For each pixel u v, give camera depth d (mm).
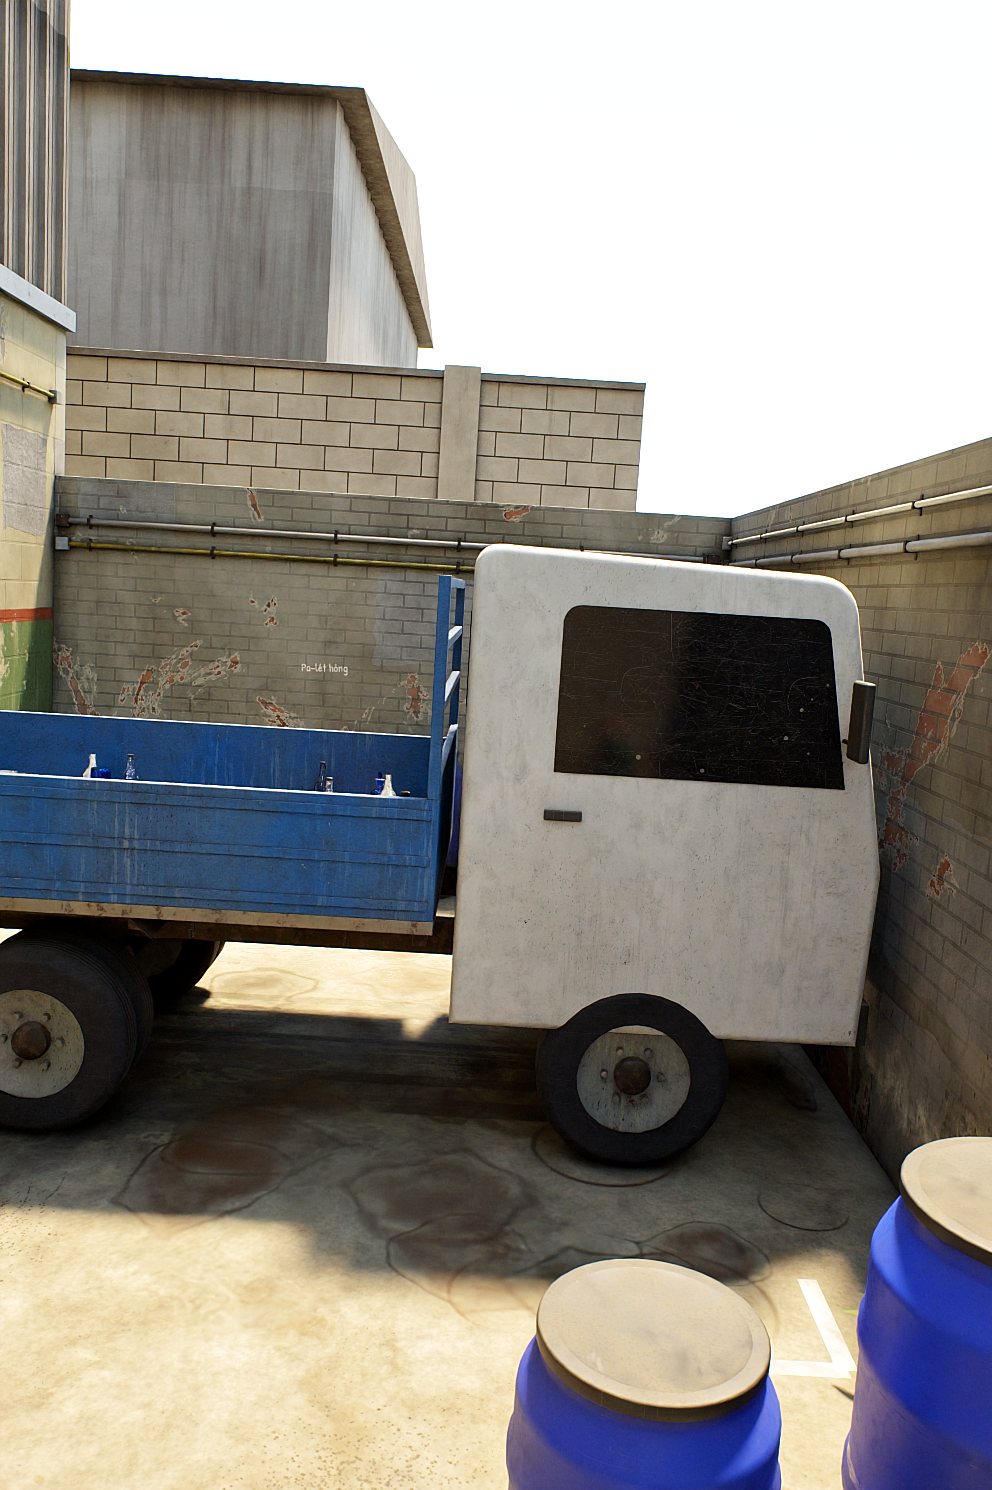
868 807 3316
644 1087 3428
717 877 3340
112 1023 3391
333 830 3300
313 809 3286
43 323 6225
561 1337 1686
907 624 3637
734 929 3360
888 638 3805
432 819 3296
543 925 3358
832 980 3381
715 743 3285
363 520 6541
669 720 3276
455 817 6348
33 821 3295
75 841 3297
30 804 3289
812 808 3314
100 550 6561
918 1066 3330
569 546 6562
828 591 3234
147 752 4673
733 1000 3388
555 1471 1608
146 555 6565
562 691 3265
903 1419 1746
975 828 3041
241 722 6690
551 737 3286
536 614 3241
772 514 5553
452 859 6373
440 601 3218
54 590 6589
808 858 3333
